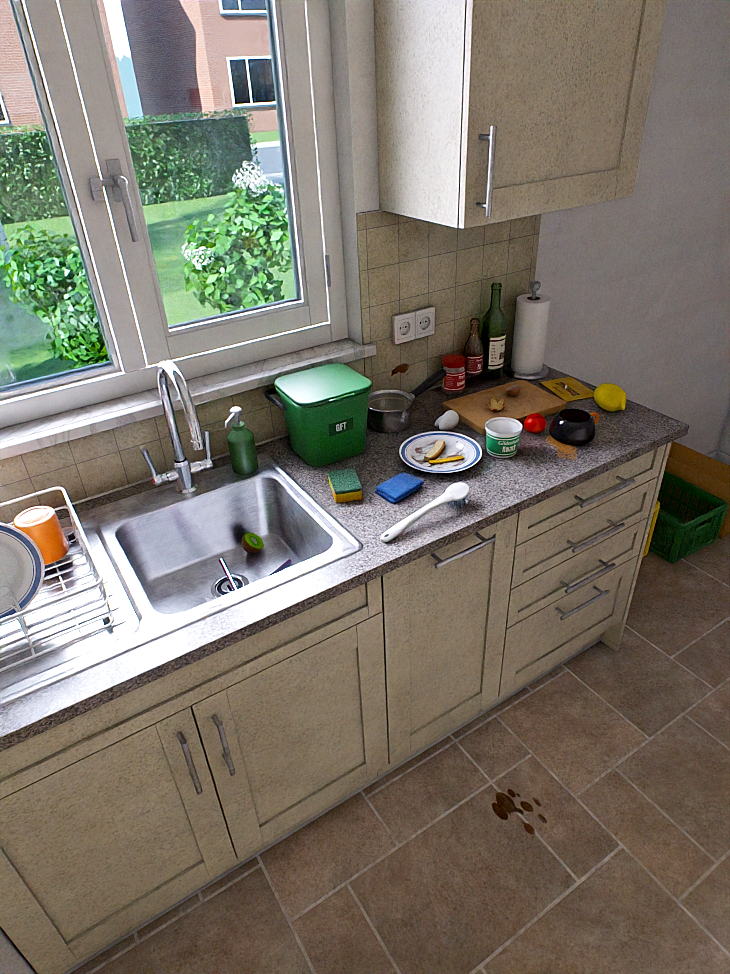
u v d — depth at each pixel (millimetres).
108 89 1260
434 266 1783
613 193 1581
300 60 1427
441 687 1728
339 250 1689
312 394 1532
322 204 1606
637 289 2332
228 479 1583
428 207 1455
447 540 1372
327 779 1627
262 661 1287
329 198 1609
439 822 1764
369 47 1427
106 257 1393
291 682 1378
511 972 1466
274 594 1230
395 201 1551
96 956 1528
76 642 1150
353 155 1520
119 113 1292
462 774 1881
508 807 1790
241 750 1389
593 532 1798
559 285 2101
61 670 1089
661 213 2215
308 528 1480
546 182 1450
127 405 1509
